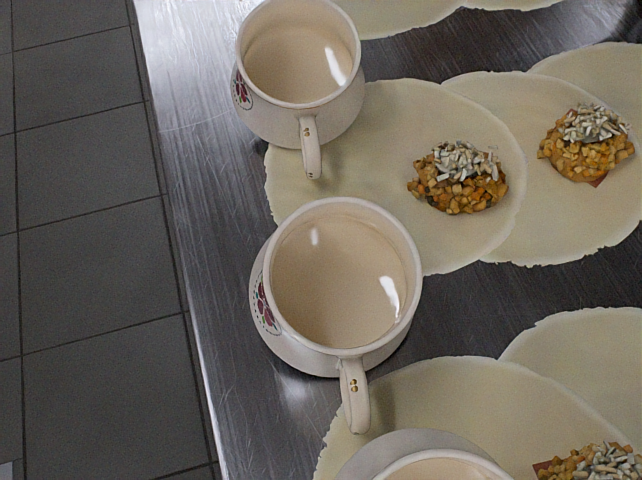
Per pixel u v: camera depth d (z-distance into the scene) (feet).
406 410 1.220
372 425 1.210
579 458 1.089
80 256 4.931
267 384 1.271
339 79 1.627
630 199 1.433
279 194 1.515
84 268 4.870
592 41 1.716
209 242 1.460
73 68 6.080
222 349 1.318
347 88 1.465
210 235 1.471
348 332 1.295
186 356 4.426
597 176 1.459
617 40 1.711
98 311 4.664
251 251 1.439
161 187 5.239
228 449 1.208
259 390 1.265
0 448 4.175
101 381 4.372
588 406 1.196
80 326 4.609
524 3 1.812
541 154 1.478
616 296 1.318
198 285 1.402
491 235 1.409
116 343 4.516
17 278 4.867
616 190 1.447
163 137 1.643
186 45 1.824
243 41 1.477
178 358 4.422
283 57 1.639
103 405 4.280
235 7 1.899
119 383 4.355
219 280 1.405
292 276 1.308
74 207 5.190
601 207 1.427
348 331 1.296
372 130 1.597
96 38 6.289
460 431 1.189
